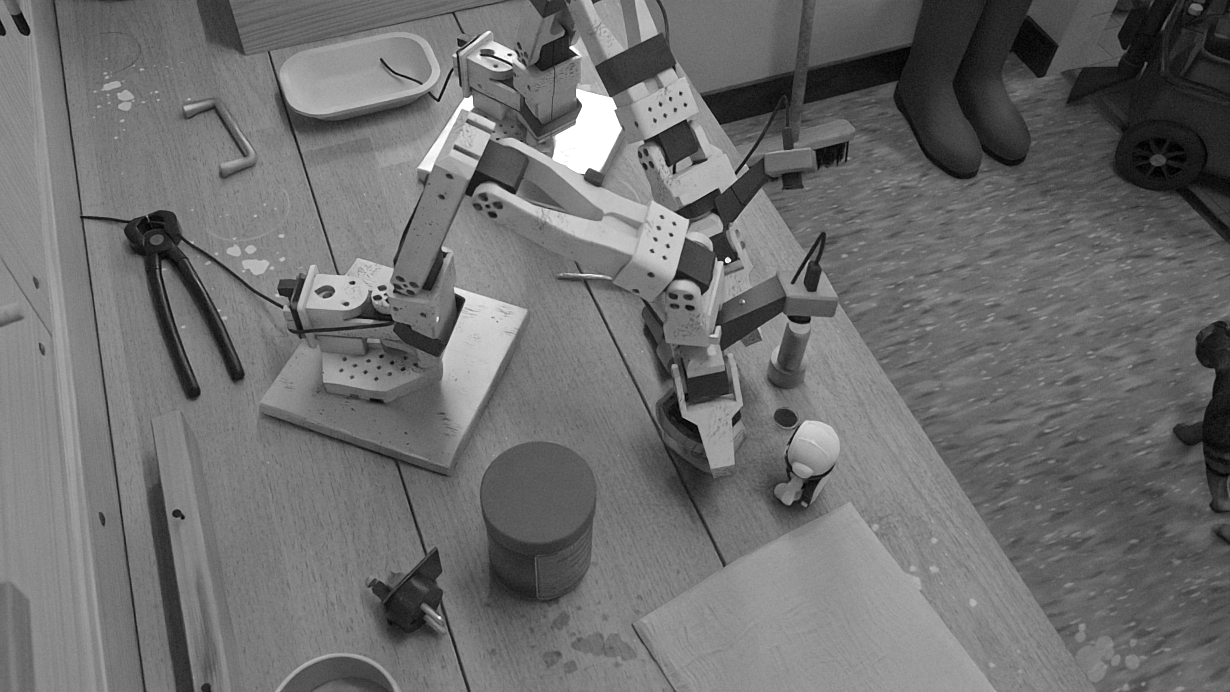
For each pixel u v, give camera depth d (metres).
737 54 2.199
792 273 0.726
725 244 0.795
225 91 1.049
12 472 0.562
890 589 0.750
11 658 0.353
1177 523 1.759
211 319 0.864
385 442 0.793
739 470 0.807
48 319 0.726
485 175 0.636
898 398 0.852
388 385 0.806
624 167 1.003
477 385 0.827
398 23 1.124
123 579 0.727
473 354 0.845
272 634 0.717
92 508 0.701
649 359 0.867
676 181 0.798
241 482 0.786
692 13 2.068
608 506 0.784
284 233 0.938
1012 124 2.253
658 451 0.815
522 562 0.688
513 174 0.643
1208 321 2.027
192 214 0.948
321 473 0.793
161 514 0.768
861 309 2.016
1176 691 1.586
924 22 2.158
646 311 0.876
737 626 0.730
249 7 1.043
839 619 0.735
